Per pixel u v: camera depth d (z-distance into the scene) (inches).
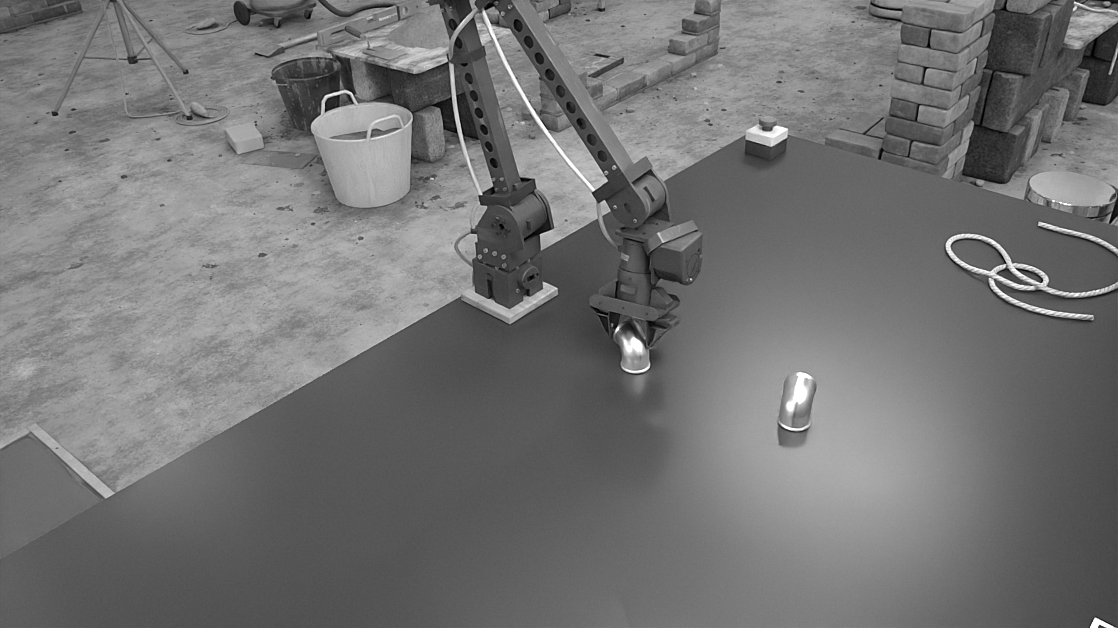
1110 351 55.95
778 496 46.76
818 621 40.37
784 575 42.55
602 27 213.03
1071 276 63.19
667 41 202.93
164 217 139.55
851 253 66.65
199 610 41.87
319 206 140.90
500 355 57.58
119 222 138.68
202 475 49.33
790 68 186.07
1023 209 71.48
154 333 113.40
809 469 48.31
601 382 55.00
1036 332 57.84
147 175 152.57
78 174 153.90
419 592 42.40
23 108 181.44
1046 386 53.36
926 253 66.34
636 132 160.94
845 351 56.81
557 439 50.90
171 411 100.58
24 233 136.75
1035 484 46.83
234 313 116.61
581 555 43.95
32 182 151.88
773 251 67.22
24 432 98.01
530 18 50.60
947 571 42.41
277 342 110.96
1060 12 130.76
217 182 149.34
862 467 48.30
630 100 173.81
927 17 121.76
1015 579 41.88
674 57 184.74
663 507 46.38
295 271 124.84
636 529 45.21
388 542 44.99
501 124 56.32
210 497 47.92
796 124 161.85
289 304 117.97
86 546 45.30
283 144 161.52
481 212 137.53
